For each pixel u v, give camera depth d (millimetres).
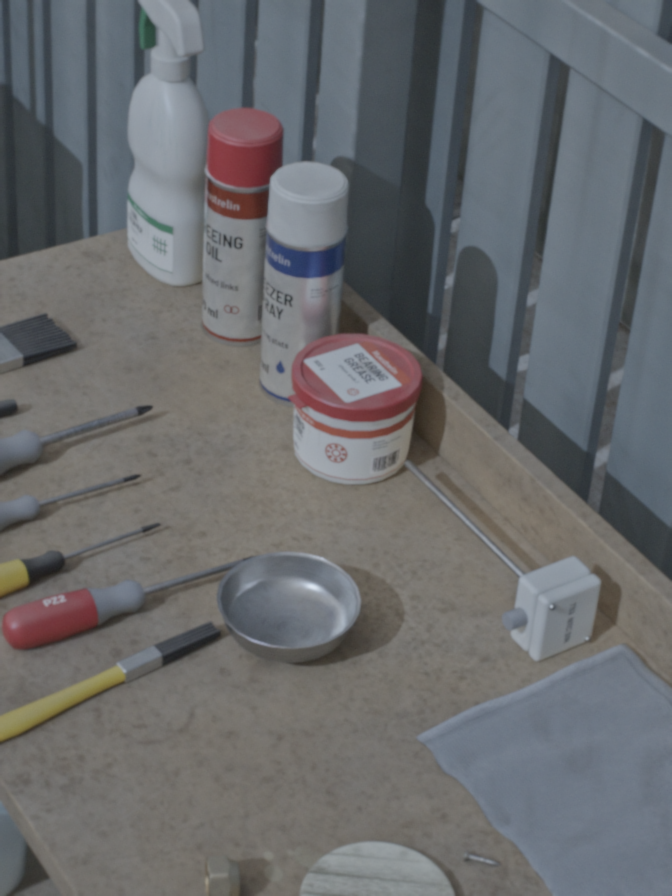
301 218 1631
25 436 1641
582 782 1415
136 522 1608
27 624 1471
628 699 1479
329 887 1319
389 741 1437
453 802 1396
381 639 1519
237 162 1697
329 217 1635
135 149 1829
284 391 1733
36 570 1536
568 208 1722
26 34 2603
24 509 1588
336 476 1654
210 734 1432
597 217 1691
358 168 1833
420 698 1473
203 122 1789
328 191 1631
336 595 1526
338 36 1780
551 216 1746
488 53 1757
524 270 1817
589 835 1373
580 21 1588
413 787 1404
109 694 1457
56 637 1485
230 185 1711
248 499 1639
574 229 1723
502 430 1631
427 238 1925
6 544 1578
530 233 1795
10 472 1647
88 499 1627
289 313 1685
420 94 1866
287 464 1678
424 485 1667
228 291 1773
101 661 1483
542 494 1582
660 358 1673
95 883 1321
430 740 1435
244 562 1522
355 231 1873
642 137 1622
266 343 1721
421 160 1896
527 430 1872
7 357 1750
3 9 2657
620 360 3248
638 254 3250
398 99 1813
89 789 1385
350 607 1508
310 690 1473
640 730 1456
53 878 1346
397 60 1788
